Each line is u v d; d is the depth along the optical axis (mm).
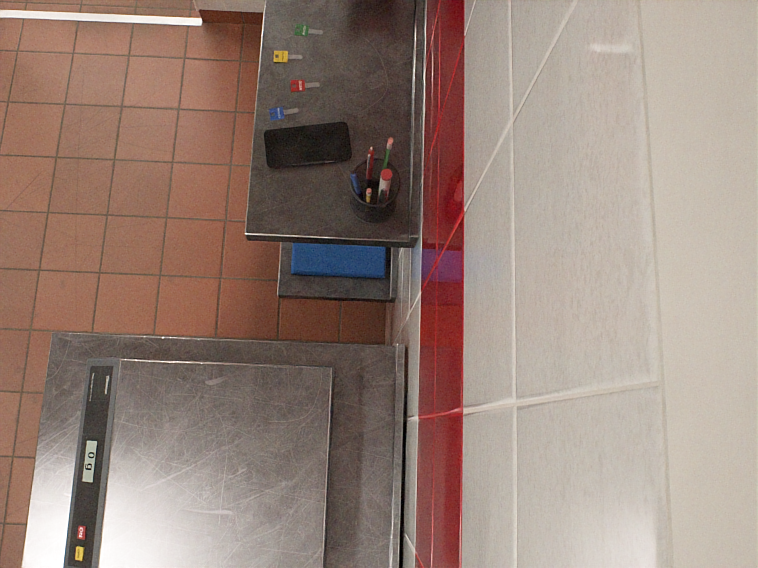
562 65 347
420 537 898
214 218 2170
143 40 2297
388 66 1189
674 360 218
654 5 243
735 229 185
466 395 595
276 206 1122
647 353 232
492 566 458
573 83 327
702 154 205
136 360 1126
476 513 524
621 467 250
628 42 260
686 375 209
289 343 1243
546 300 359
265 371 1131
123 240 2140
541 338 365
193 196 2183
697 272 205
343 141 1144
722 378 189
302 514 1084
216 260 2140
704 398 198
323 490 1094
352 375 1236
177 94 2258
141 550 1060
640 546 230
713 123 199
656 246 234
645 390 233
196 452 1097
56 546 1148
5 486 1961
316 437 1112
